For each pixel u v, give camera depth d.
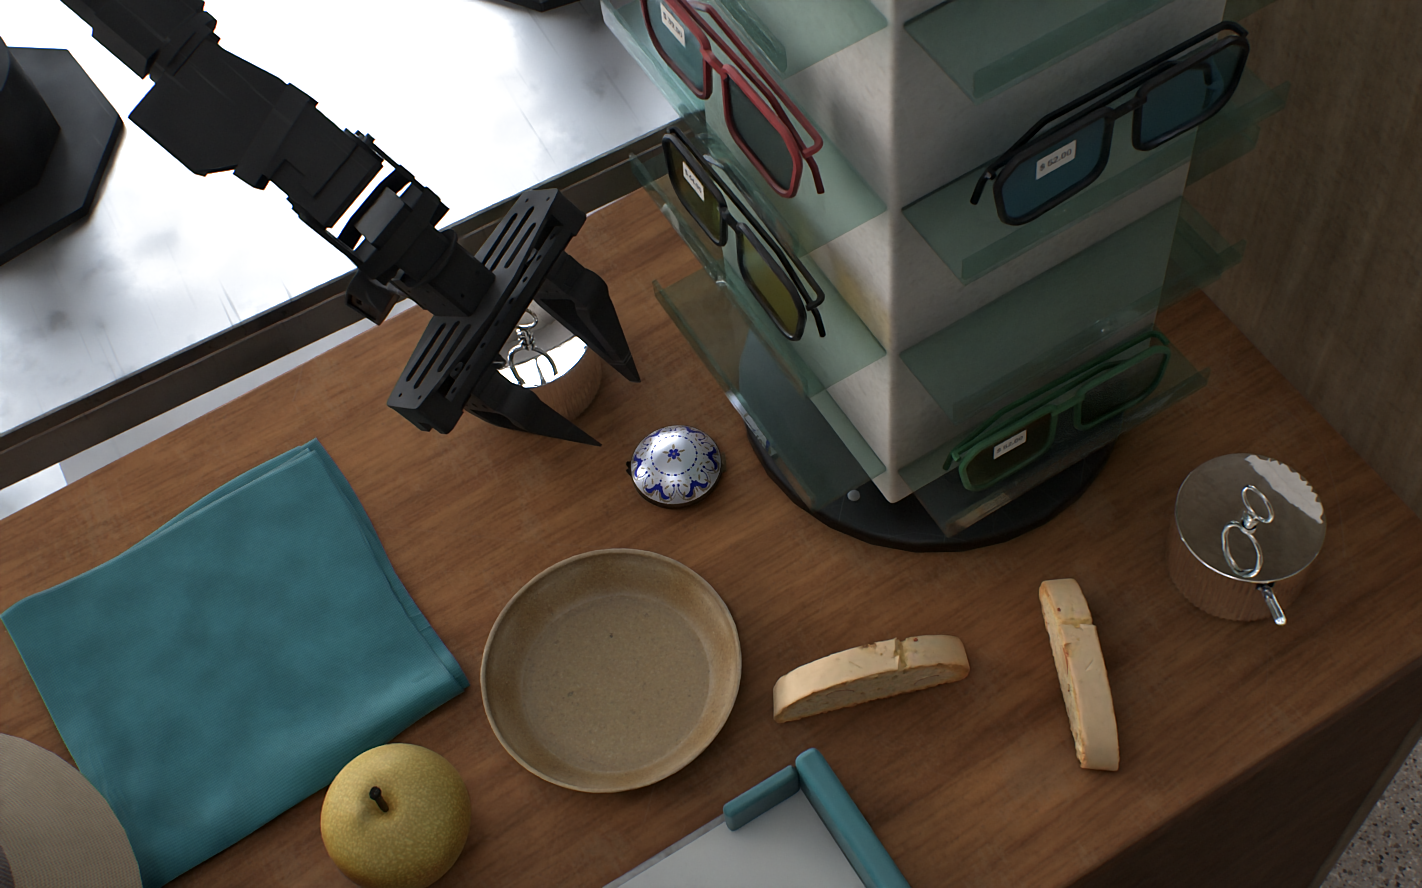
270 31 1.306
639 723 0.988
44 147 1.239
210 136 0.901
